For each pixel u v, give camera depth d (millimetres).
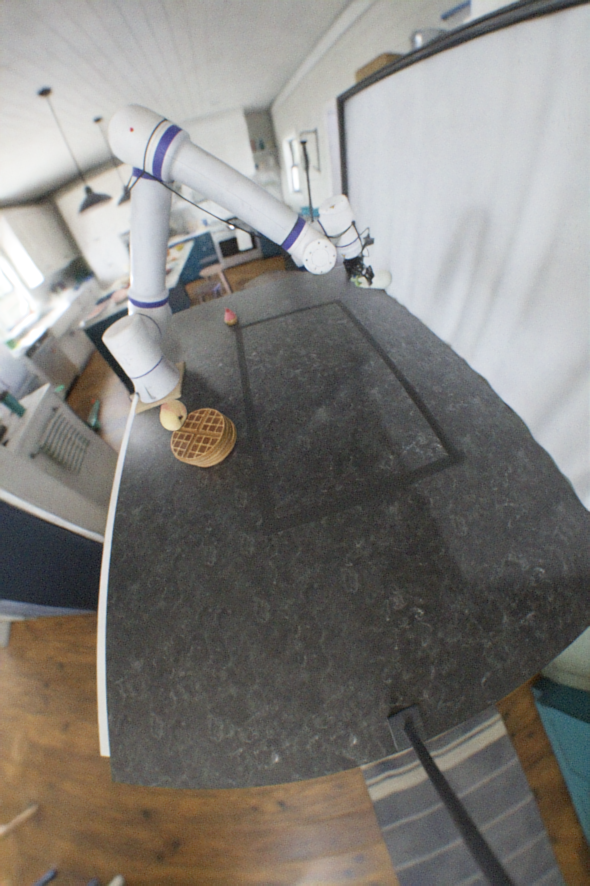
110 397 2527
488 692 268
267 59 1303
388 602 407
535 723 545
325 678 343
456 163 465
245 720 307
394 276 1018
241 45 1022
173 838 422
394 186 745
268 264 4353
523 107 235
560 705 455
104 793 516
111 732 279
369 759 245
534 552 388
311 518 536
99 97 1053
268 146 3240
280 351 929
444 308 775
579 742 321
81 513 1111
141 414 846
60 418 1191
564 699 466
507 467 516
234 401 800
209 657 382
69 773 545
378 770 603
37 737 631
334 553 483
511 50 174
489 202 441
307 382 801
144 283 690
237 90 1865
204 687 346
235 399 805
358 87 570
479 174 420
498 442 561
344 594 431
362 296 1126
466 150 412
